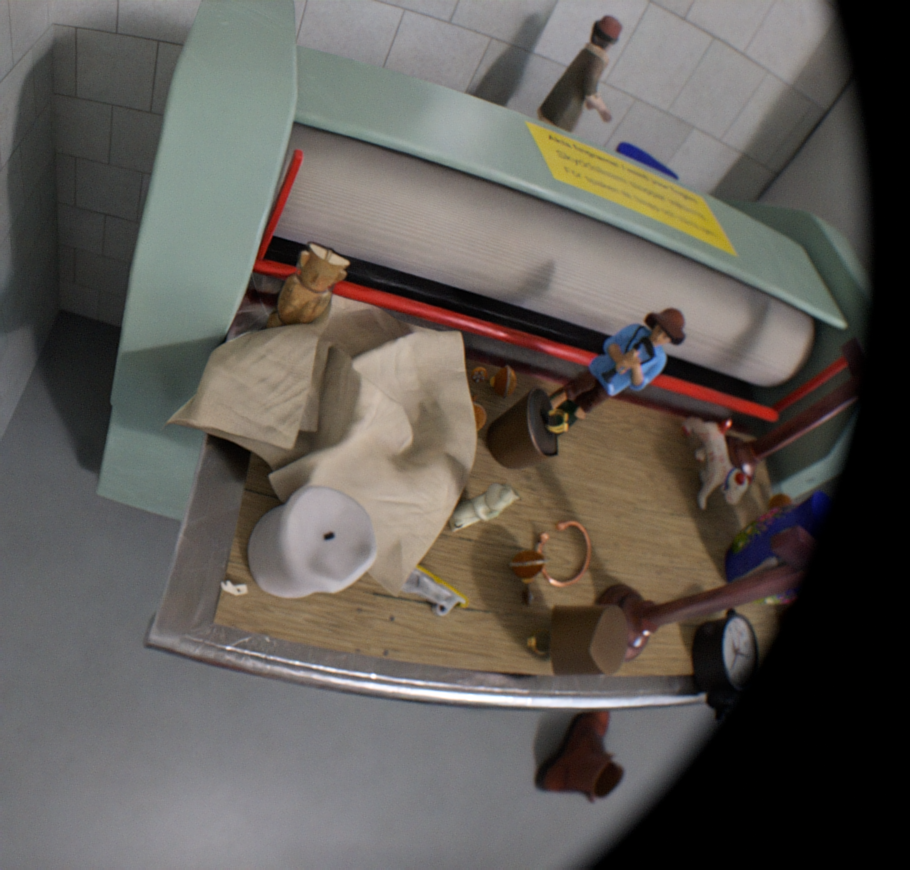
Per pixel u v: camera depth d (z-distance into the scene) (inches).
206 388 15.98
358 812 24.70
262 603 12.11
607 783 16.00
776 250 10.90
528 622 10.11
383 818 23.79
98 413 52.78
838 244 8.83
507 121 16.09
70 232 50.82
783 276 9.92
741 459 10.44
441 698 9.42
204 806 27.32
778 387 11.27
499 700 8.86
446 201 15.97
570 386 13.41
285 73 14.50
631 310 13.85
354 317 18.08
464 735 27.05
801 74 11.81
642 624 7.92
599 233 14.13
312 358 14.50
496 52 23.56
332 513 11.36
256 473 14.76
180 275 16.14
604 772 17.17
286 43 15.90
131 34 33.26
